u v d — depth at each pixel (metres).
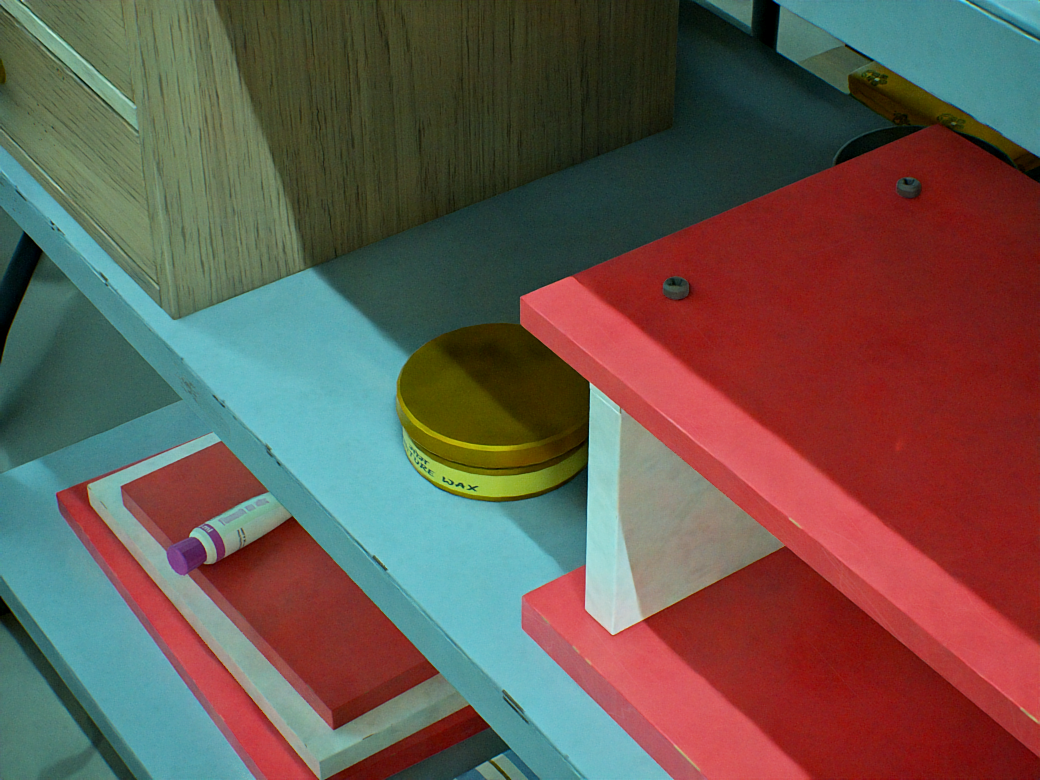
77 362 1.786
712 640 0.798
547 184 1.082
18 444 1.701
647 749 0.775
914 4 0.480
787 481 0.653
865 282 0.736
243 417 0.933
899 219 0.768
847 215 0.770
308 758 1.269
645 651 0.794
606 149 1.103
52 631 1.392
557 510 0.884
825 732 0.761
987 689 0.587
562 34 1.042
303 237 1.010
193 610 1.356
